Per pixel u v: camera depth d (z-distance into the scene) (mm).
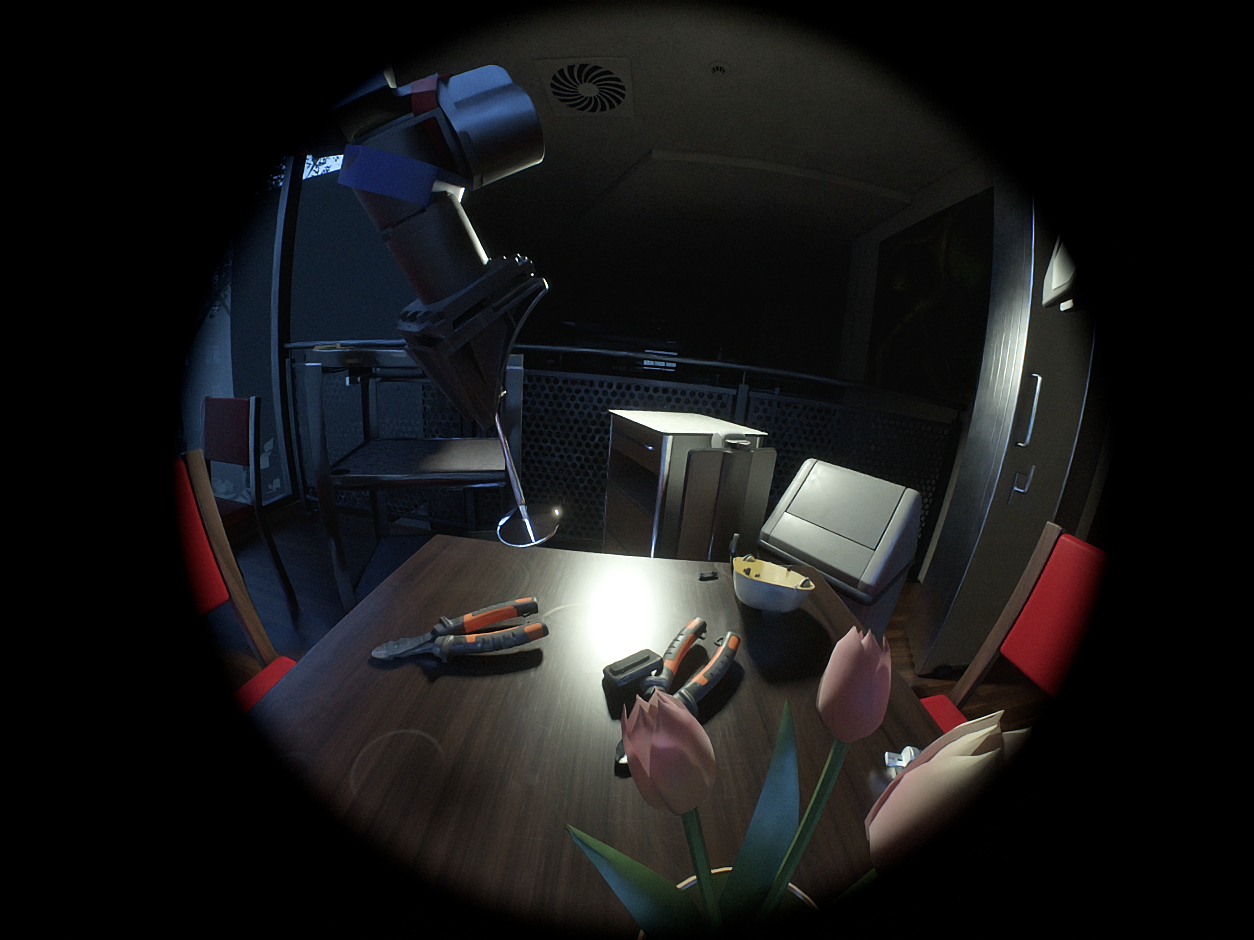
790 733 127
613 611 443
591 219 3387
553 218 3557
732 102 1546
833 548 804
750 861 99
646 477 1496
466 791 202
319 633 1069
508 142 172
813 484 940
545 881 152
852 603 738
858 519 807
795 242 3331
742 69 1275
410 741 229
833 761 92
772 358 6792
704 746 86
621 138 2031
